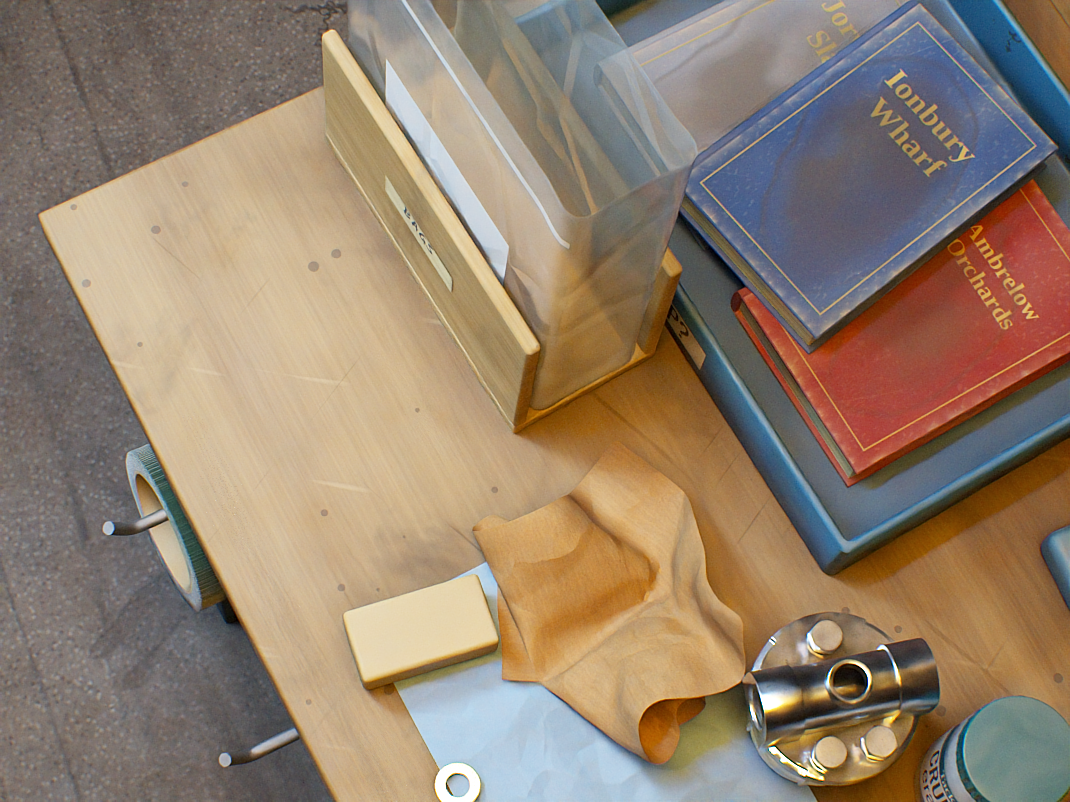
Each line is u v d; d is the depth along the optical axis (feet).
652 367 3.985
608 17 4.197
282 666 3.755
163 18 7.089
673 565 3.806
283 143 4.083
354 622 3.706
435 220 3.638
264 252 4.007
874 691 3.462
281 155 4.074
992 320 3.953
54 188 6.863
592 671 3.682
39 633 6.390
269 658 3.758
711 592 3.564
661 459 3.928
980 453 3.958
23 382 6.643
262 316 3.965
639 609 3.808
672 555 3.818
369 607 3.717
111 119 6.955
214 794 6.271
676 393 3.972
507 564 3.733
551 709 3.761
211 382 3.917
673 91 4.061
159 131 6.953
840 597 3.866
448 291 3.811
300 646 3.769
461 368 3.959
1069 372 4.023
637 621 3.740
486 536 3.727
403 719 3.740
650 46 4.089
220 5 7.119
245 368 3.930
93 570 6.464
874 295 3.944
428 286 3.931
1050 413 3.993
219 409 3.901
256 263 3.999
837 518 3.897
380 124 3.659
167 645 6.406
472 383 3.951
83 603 6.429
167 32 7.073
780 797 3.737
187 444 3.875
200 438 3.880
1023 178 4.045
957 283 3.972
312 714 3.731
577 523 3.748
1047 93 4.095
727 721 3.775
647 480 3.872
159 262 3.986
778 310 3.912
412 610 3.720
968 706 3.816
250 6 7.125
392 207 3.872
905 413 3.880
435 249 3.741
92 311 3.946
